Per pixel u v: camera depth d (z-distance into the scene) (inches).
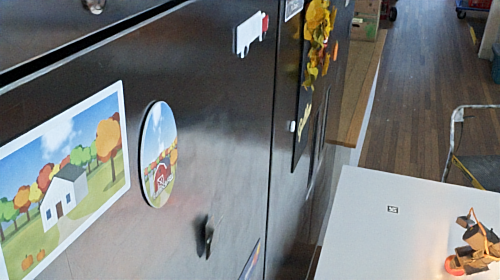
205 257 27.50
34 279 13.20
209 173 25.67
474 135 171.57
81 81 13.69
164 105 18.71
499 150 162.24
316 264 110.48
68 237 14.24
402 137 168.28
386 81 216.40
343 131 105.01
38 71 12.03
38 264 13.12
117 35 15.10
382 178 82.64
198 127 22.99
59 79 12.77
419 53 254.92
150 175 18.58
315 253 113.77
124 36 15.43
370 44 163.79
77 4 12.95
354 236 68.69
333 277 61.36
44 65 12.32
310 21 43.15
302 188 61.03
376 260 64.42
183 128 21.28
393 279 61.41
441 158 156.06
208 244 26.90
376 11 161.50
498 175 100.25
